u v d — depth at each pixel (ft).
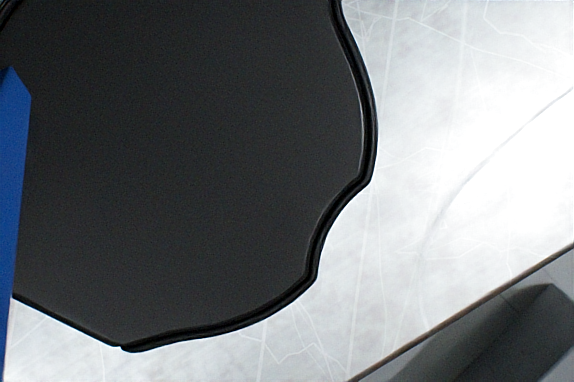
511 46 0.647
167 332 0.632
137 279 0.623
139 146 0.612
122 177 0.614
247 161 0.618
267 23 0.608
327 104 0.617
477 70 0.648
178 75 0.608
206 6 0.604
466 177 0.658
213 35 0.606
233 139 0.616
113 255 0.620
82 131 0.608
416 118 0.649
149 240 0.620
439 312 0.670
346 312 0.665
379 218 0.657
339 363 0.669
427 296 0.667
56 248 0.617
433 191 0.657
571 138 0.659
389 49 0.641
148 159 0.613
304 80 0.614
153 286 0.625
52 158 0.609
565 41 0.649
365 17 0.637
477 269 0.667
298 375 0.668
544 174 0.661
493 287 0.670
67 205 0.614
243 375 0.665
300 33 0.610
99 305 0.624
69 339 0.652
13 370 0.652
